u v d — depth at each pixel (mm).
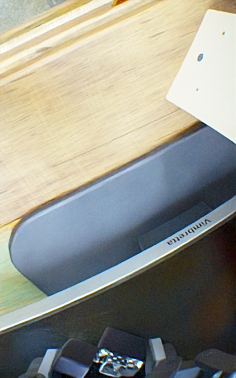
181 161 403
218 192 423
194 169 408
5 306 459
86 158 407
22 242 412
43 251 418
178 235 373
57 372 175
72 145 401
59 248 419
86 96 387
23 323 366
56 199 411
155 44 378
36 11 891
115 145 406
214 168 411
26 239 411
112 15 419
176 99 375
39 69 375
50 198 417
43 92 382
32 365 176
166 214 422
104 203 407
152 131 406
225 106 302
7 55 485
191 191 417
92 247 424
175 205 420
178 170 406
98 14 464
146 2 418
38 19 763
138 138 407
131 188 406
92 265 432
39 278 429
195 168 408
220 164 411
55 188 414
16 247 413
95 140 402
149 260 364
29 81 377
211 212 375
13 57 427
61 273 430
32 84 379
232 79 303
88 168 411
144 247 410
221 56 328
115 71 383
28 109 385
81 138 400
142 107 397
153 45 379
